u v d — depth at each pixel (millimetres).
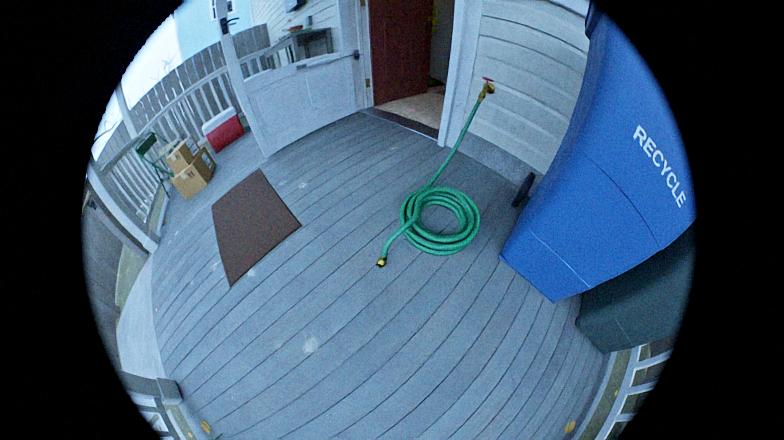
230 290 565
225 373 369
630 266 176
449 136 1011
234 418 260
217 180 1007
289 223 742
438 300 566
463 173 918
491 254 651
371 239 699
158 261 600
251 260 639
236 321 498
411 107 1485
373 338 503
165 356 287
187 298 510
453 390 398
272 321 516
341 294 582
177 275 569
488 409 340
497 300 551
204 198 904
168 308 451
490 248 666
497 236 696
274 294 572
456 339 491
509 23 306
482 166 962
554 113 478
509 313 520
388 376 436
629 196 141
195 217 805
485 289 577
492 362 434
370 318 539
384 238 701
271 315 528
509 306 534
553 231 376
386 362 464
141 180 552
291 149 1114
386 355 473
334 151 1053
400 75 1403
